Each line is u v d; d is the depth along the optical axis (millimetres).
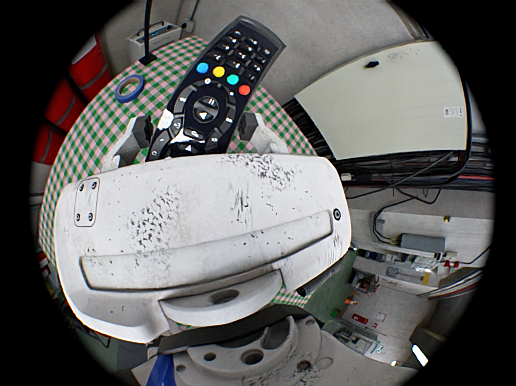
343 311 3740
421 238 594
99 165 183
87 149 142
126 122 220
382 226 972
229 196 54
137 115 237
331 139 691
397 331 1337
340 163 1050
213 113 75
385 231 989
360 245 1636
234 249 51
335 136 655
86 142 134
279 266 53
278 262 54
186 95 58
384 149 491
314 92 503
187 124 70
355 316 3160
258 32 51
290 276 53
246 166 62
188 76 53
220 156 59
